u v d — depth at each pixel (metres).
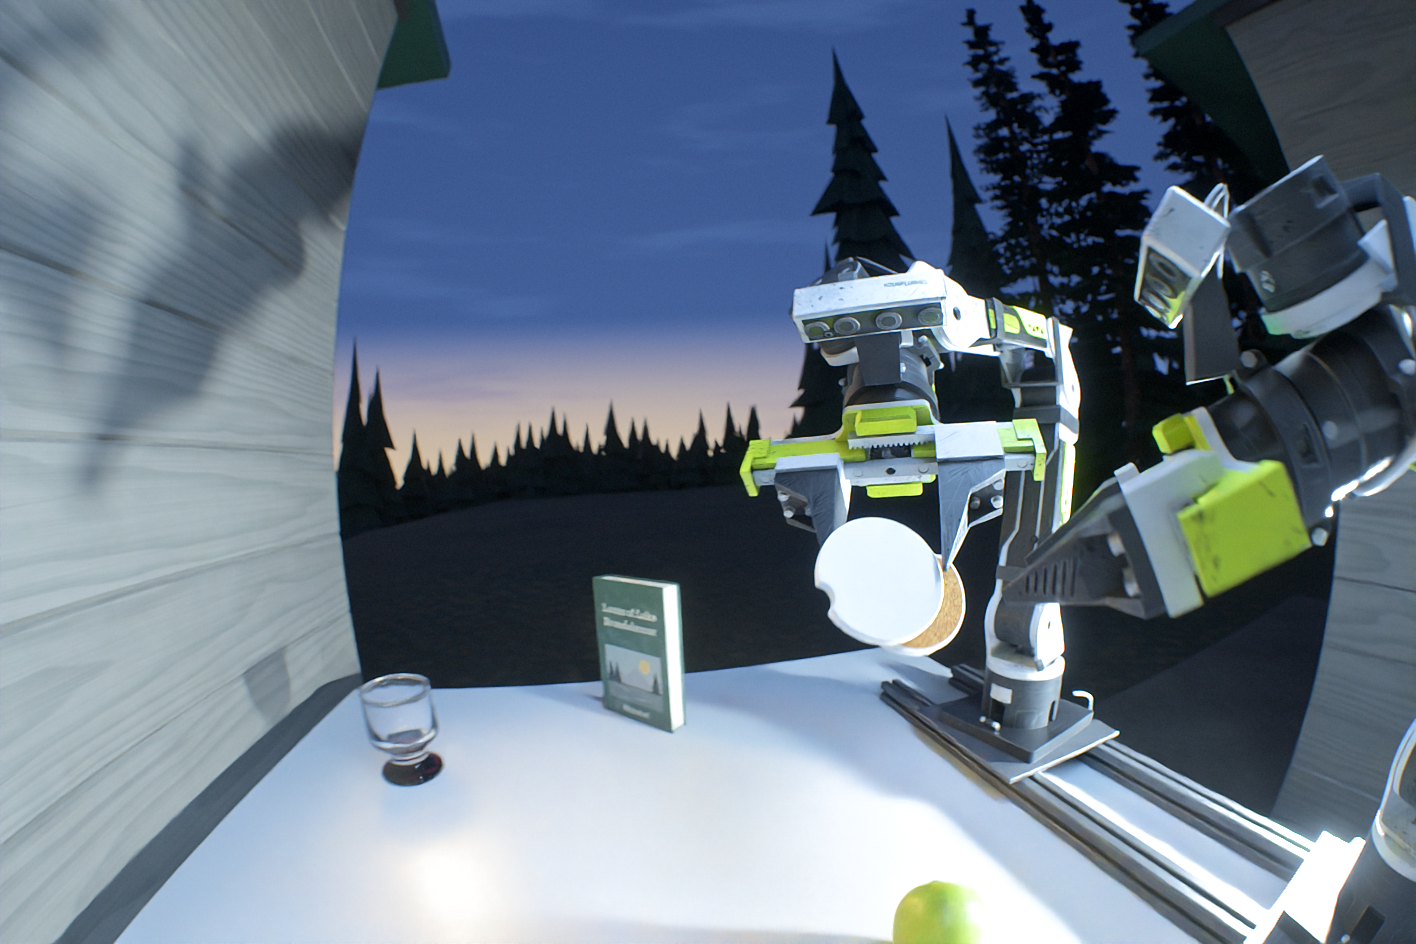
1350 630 0.581
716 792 0.515
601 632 0.713
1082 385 5.922
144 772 0.308
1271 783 0.991
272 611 0.657
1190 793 0.316
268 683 0.615
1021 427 0.269
